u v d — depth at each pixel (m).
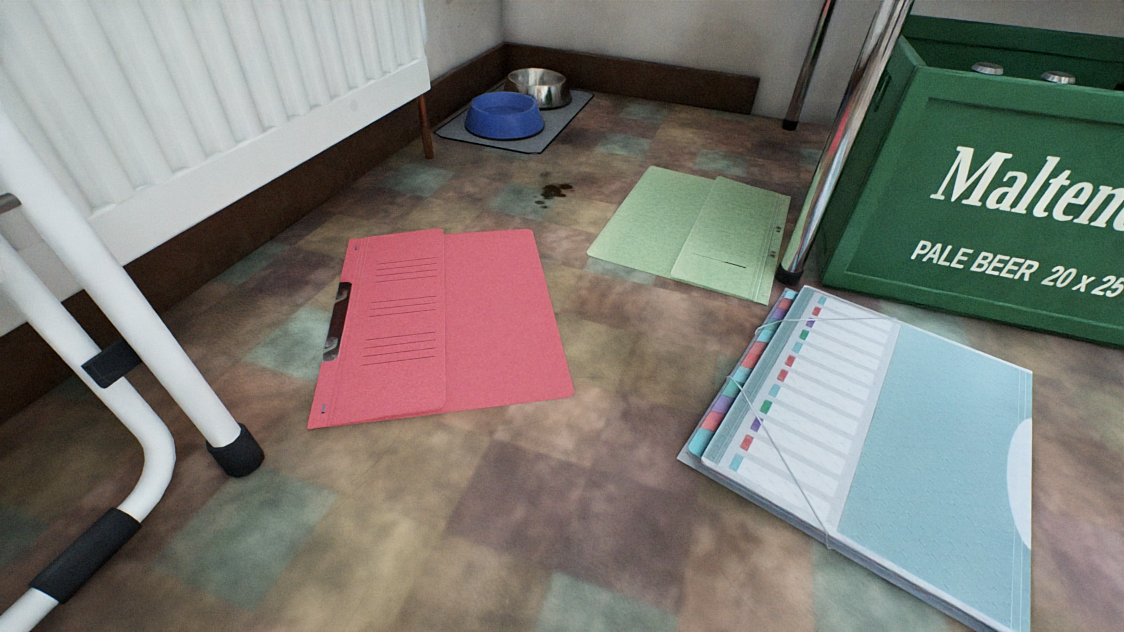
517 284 0.624
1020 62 0.676
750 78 1.066
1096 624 0.365
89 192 0.375
